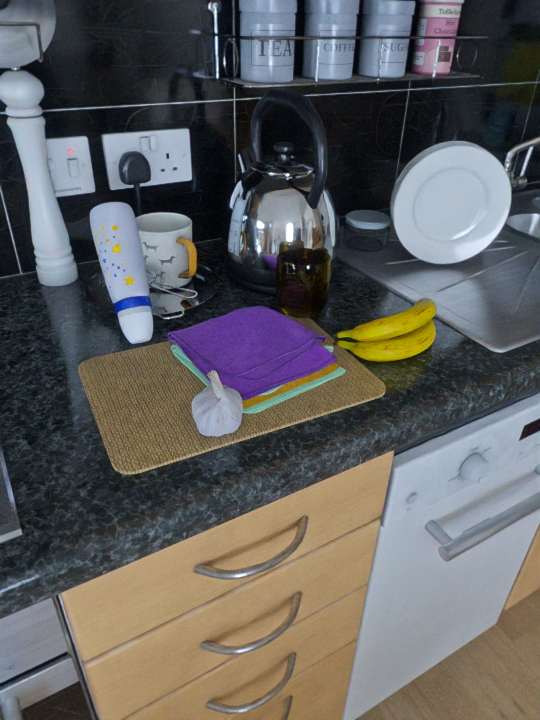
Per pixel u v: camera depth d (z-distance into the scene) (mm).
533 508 838
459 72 1080
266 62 844
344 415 613
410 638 1015
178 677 660
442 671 1271
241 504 526
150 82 860
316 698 917
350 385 656
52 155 832
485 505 889
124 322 706
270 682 797
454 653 1307
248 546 601
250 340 711
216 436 561
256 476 531
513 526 1003
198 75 892
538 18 1195
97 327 765
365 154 1138
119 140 870
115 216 704
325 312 819
